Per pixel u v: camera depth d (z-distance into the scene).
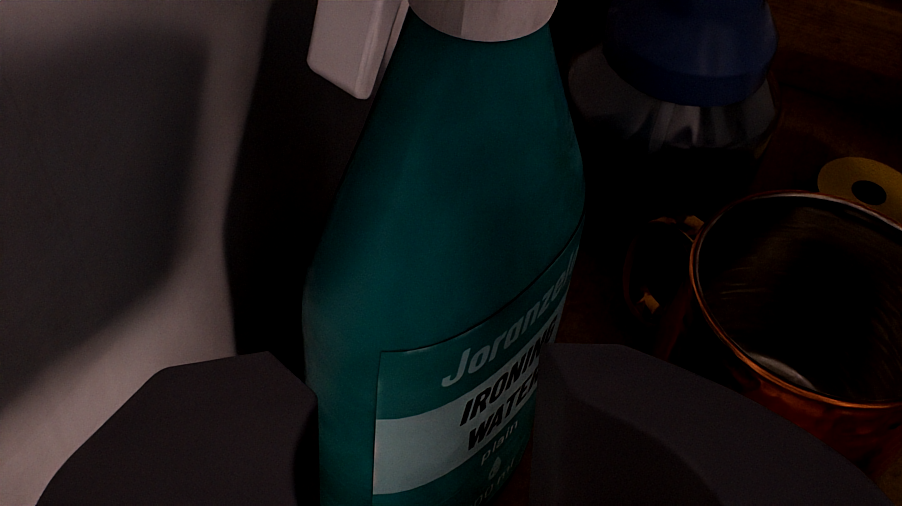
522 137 0.237
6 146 0.196
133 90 0.230
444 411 0.282
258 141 0.300
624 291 0.412
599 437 0.118
